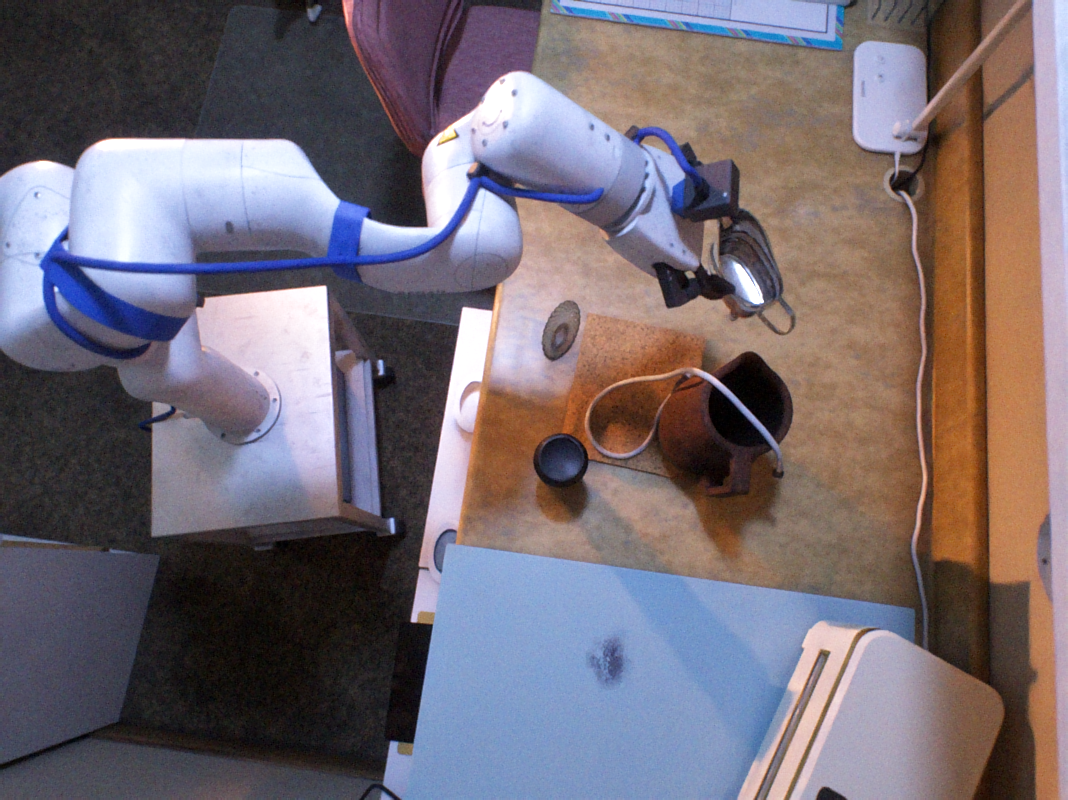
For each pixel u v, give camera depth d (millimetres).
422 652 1003
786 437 962
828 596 914
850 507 941
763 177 1054
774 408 820
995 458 857
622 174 571
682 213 628
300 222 540
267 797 1254
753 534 931
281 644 1575
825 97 1087
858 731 730
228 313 1184
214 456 1128
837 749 725
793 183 1052
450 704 873
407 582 1609
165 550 1620
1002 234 904
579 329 995
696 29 1106
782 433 786
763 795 789
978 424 882
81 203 505
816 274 1018
